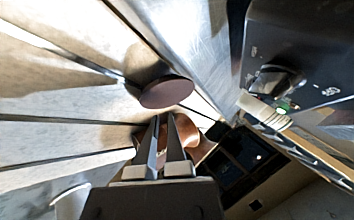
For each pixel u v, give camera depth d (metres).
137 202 0.068
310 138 1.596
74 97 0.119
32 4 0.070
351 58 0.060
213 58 0.131
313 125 1.270
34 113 0.106
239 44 0.149
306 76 0.089
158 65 0.162
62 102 0.114
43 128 0.119
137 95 0.173
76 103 0.124
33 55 0.083
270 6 0.069
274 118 0.535
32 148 0.125
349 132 0.109
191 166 0.086
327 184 2.354
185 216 0.058
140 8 0.057
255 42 0.095
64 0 0.076
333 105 0.128
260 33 0.084
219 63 0.148
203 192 0.063
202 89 0.173
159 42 0.083
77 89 0.116
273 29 0.075
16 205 0.308
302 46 0.072
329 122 0.127
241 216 3.256
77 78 0.109
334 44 0.059
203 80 0.150
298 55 0.078
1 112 0.091
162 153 0.197
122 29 0.107
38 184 0.310
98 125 0.163
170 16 0.068
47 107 0.109
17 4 0.066
